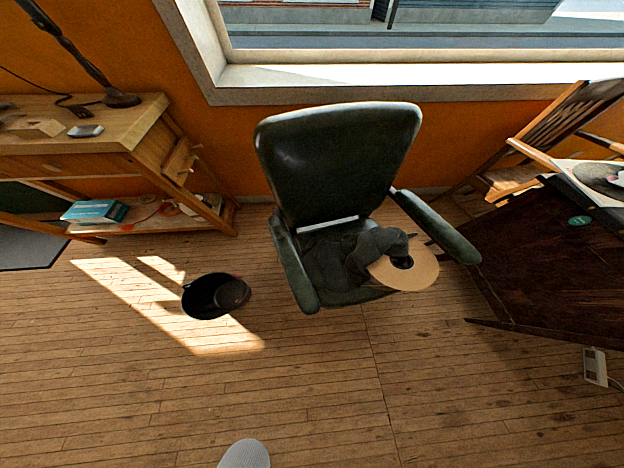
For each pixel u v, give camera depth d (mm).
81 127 477
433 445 708
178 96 663
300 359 859
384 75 742
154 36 511
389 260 533
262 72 743
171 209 1088
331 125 360
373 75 740
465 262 489
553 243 587
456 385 812
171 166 653
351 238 676
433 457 690
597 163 560
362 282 585
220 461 650
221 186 1086
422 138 938
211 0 634
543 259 617
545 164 746
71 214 965
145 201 1146
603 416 761
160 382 805
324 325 943
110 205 1005
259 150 375
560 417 757
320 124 353
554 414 762
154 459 678
